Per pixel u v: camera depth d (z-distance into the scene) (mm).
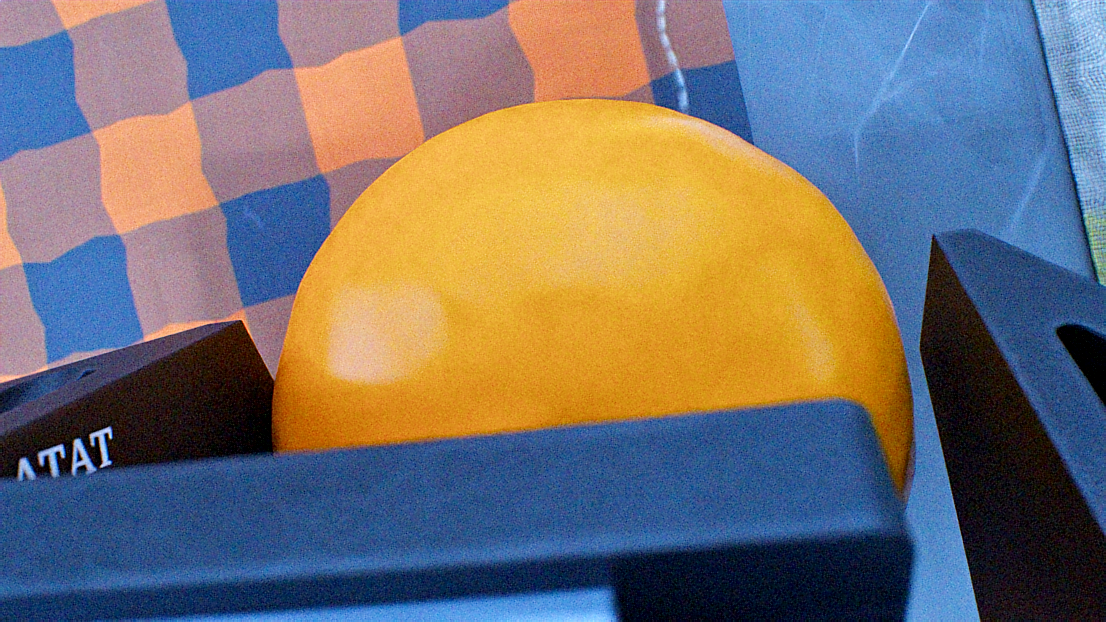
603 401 74
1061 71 121
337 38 129
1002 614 80
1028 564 72
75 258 134
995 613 82
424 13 127
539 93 127
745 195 81
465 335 77
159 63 131
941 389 91
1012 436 72
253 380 99
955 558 128
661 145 83
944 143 124
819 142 126
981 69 123
